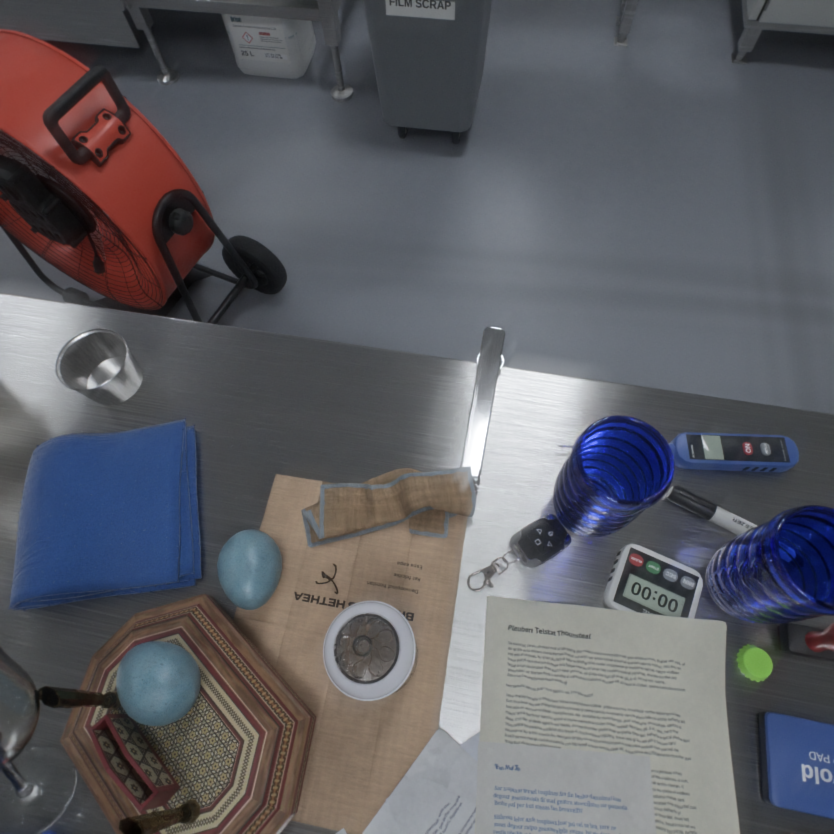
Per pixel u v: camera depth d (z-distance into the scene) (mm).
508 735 493
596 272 1797
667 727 492
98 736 439
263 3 1939
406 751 488
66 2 2025
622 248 1835
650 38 2286
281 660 523
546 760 484
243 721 459
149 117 2195
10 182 1250
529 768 482
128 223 1250
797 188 1916
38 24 2146
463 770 482
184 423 622
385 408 635
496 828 464
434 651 521
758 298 1733
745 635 522
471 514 566
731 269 1783
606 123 2085
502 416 625
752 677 502
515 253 1842
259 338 681
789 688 502
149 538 559
